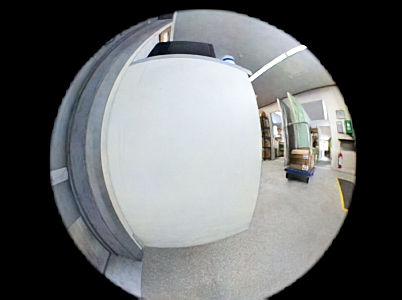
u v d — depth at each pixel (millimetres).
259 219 424
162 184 242
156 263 157
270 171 1501
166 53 180
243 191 318
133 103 189
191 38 430
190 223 277
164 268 142
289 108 1776
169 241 265
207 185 276
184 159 251
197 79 229
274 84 1369
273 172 1407
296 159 846
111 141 183
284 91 1459
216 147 271
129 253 120
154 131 221
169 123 229
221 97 257
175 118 232
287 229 246
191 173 260
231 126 276
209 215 292
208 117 255
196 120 247
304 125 1311
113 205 176
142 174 224
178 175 251
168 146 236
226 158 283
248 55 720
